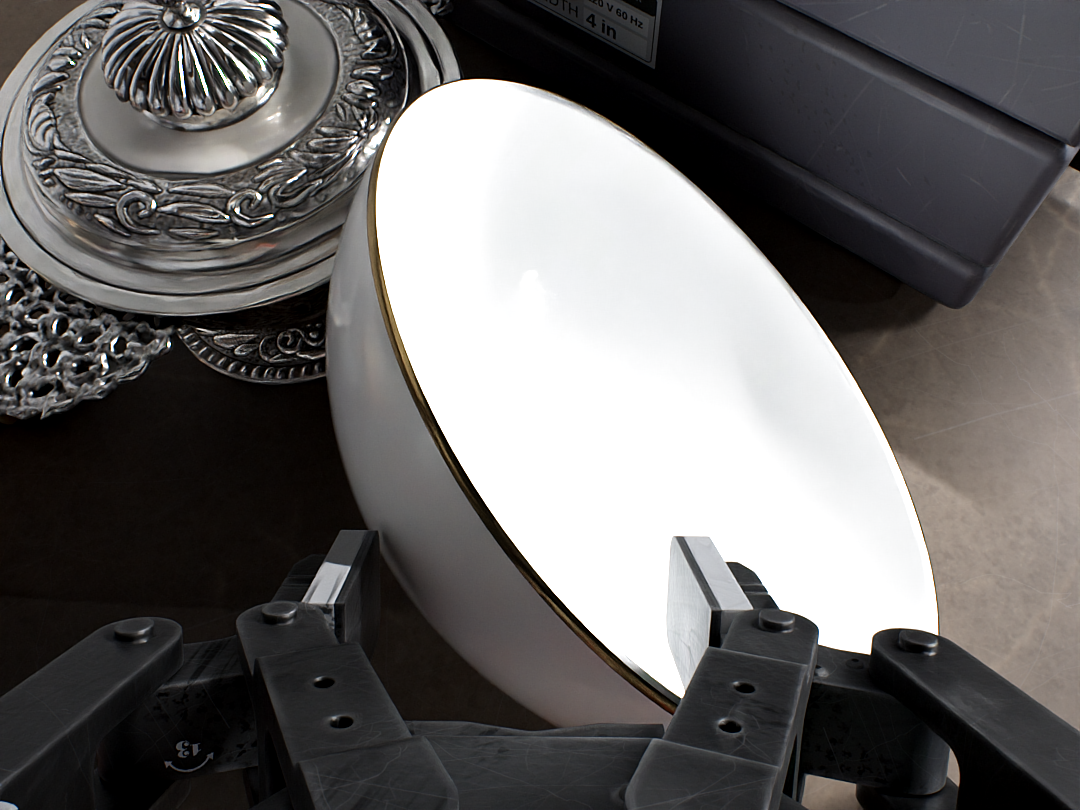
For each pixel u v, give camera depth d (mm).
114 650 122
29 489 305
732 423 298
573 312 292
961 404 308
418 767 85
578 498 278
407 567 172
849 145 292
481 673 183
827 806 255
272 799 94
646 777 84
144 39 238
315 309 273
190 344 325
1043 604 278
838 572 265
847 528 272
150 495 302
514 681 170
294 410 315
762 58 289
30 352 240
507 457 269
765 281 294
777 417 295
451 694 271
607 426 293
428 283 251
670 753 88
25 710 107
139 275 244
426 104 203
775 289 294
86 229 243
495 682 180
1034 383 311
